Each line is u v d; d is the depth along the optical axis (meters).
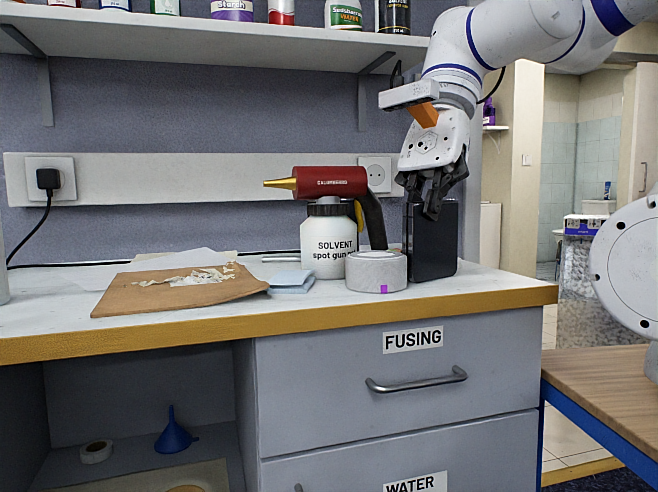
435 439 0.628
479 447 0.651
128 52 0.879
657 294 0.458
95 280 0.731
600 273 0.502
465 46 0.675
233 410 1.061
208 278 0.695
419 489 0.630
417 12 1.098
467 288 0.628
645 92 3.718
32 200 0.859
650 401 0.588
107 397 0.977
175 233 1.000
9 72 0.877
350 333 0.572
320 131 1.065
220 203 1.020
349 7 0.906
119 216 0.964
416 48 0.889
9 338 0.451
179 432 0.956
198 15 0.960
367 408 0.591
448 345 0.615
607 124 5.146
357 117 1.087
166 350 1.001
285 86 1.030
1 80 0.875
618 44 3.646
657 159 3.841
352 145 1.092
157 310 0.536
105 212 0.955
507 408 0.657
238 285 0.646
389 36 0.859
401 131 1.124
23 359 0.457
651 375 0.649
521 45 0.627
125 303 0.564
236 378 0.934
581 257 2.390
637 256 0.470
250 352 0.584
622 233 0.479
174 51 0.878
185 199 0.945
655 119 3.783
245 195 0.980
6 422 0.759
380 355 0.587
